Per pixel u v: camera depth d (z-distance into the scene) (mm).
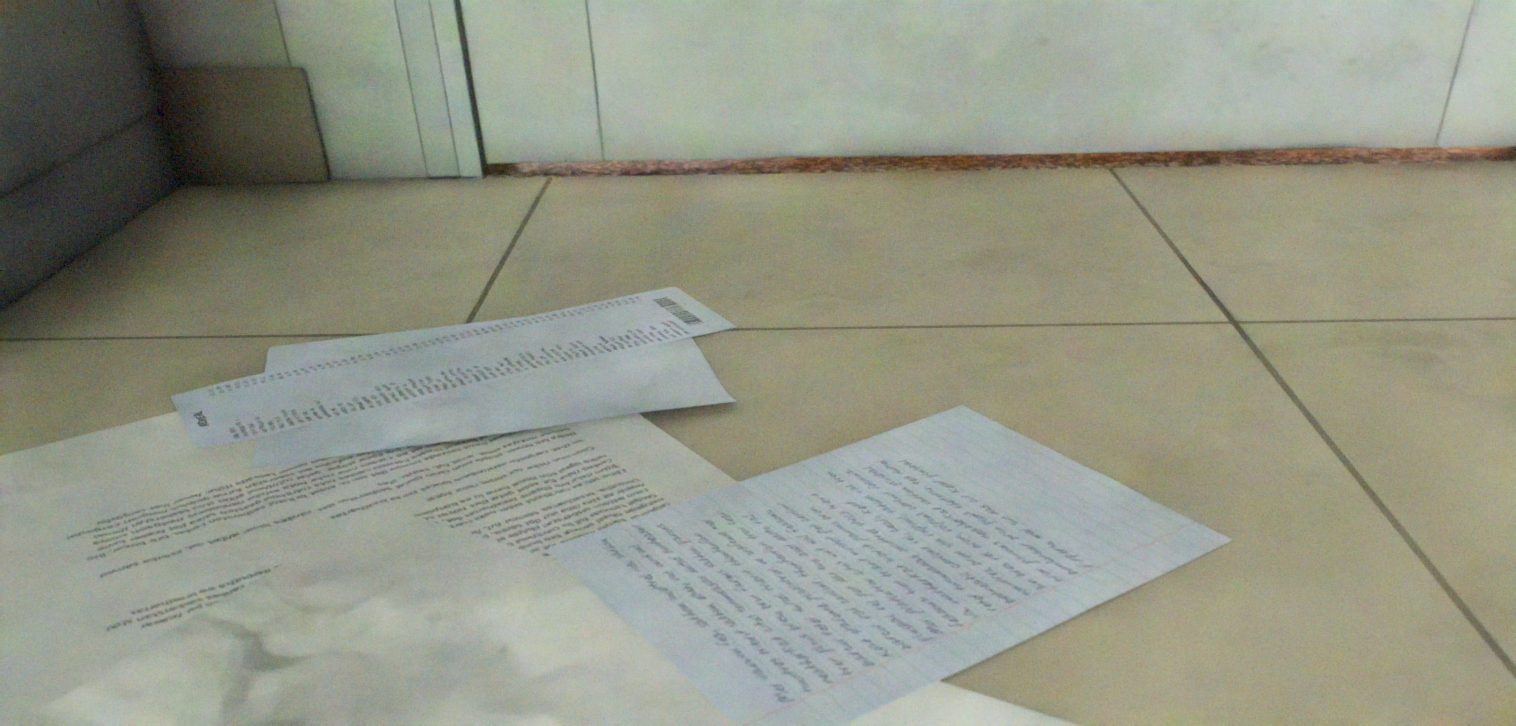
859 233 820
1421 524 499
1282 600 456
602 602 461
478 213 873
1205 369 628
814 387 619
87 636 450
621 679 421
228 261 797
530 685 419
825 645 435
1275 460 546
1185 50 900
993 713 404
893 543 493
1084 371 629
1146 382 617
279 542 503
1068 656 430
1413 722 397
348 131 934
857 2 883
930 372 632
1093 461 549
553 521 513
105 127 834
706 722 401
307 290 749
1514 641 432
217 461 564
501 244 815
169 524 517
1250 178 909
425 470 552
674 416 595
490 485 540
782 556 485
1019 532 498
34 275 760
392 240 826
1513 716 399
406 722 402
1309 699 408
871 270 760
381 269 779
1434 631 438
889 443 566
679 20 891
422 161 946
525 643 440
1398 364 629
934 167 950
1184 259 766
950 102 922
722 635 440
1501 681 414
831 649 433
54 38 778
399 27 892
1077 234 810
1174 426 576
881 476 540
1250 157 956
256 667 428
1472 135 931
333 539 503
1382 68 906
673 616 451
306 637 443
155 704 414
